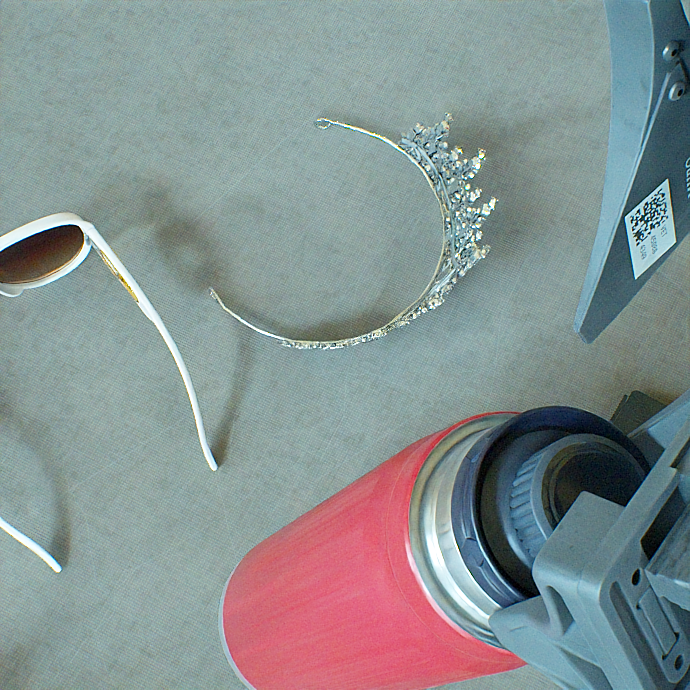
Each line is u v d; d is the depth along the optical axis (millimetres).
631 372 708
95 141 762
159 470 685
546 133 766
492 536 375
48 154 759
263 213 744
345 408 699
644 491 273
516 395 702
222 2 801
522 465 378
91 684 643
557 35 792
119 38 790
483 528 375
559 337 716
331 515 464
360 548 423
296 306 722
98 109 771
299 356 711
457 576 384
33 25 794
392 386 704
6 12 797
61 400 700
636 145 415
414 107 772
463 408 699
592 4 801
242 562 581
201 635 652
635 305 723
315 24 795
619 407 692
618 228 428
